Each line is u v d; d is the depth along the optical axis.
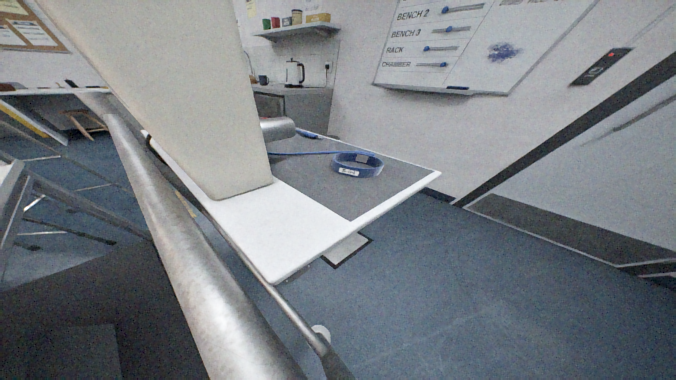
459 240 1.168
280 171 0.225
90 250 1.010
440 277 0.948
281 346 0.081
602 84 0.722
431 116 1.202
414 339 0.722
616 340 0.743
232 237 0.137
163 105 0.093
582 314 0.821
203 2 0.076
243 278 0.906
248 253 0.126
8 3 1.703
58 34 1.967
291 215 0.160
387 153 1.617
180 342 0.538
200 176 0.137
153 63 0.080
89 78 2.306
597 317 0.813
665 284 0.940
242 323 0.081
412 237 1.175
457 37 0.899
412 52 1.054
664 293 0.918
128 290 0.656
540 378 0.640
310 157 0.264
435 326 0.762
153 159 0.521
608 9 0.630
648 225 0.857
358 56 1.282
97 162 1.901
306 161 0.252
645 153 0.747
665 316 0.826
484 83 0.933
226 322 0.080
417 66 1.079
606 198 0.895
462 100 1.044
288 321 0.758
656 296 0.903
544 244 1.165
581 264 1.047
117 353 0.510
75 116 2.433
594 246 1.037
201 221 1.230
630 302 0.874
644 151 0.746
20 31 1.830
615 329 0.776
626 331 0.771
